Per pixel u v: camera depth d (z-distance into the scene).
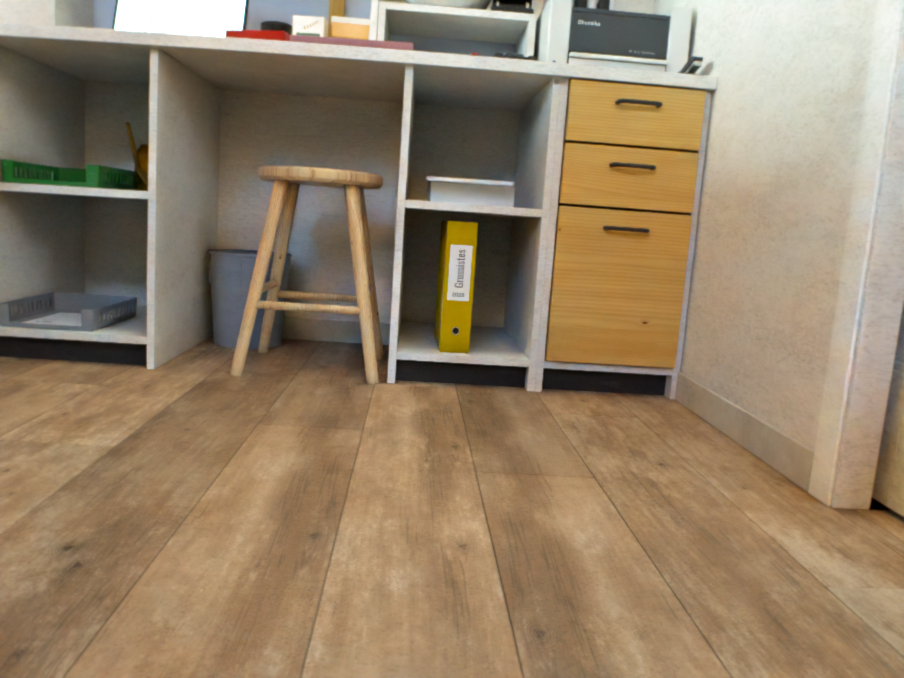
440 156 2.321
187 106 1.952
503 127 2.315
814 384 1.254
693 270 1.836
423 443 1.376
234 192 2.319
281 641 0.709
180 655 0.674
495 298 2.399
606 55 1.886
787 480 1.301
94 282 2.337
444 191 1.905
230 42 1.684
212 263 2.158
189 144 1.992
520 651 0.720
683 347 1.874
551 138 1.778
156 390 1.623
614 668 0.702
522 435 1.474
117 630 0.705
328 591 0.811
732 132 1.648
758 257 1.490
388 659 0.692
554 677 0.682
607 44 1.897
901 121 1.082
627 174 1.779
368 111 2.298
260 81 2.081
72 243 2.230
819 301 1.254
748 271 1.531
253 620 0.742
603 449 1.416
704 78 1.741
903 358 1.167
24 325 1.817
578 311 1.827
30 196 1.964
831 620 0.817
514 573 0.884
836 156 1.225
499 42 2.273
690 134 1.770
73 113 2.178
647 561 0.940
